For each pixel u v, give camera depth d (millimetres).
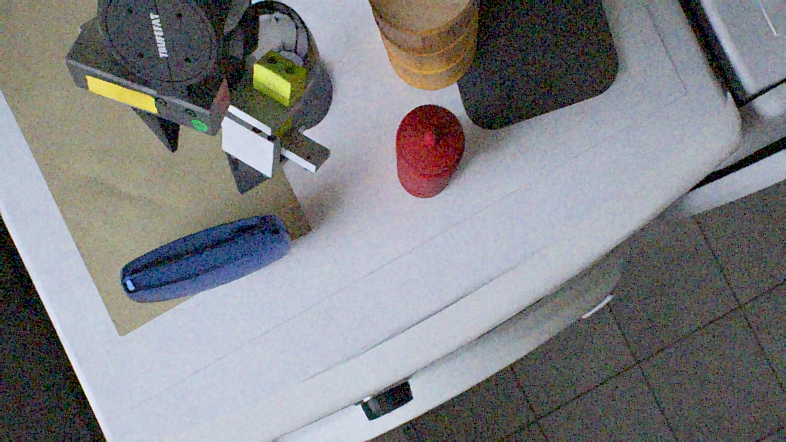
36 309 1734
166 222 762
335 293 761
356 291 761
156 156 765
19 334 1499
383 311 760
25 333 1522
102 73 452
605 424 1715
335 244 761
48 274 764
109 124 766
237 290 760
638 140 764
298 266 761
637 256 1728
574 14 764
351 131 765
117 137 766
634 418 1715
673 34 767
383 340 760
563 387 1718
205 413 757
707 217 1729
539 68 763
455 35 614
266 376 758
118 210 763
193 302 760
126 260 761
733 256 1726
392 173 763
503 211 762
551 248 760
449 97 766
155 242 762
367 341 759
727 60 782
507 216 762
